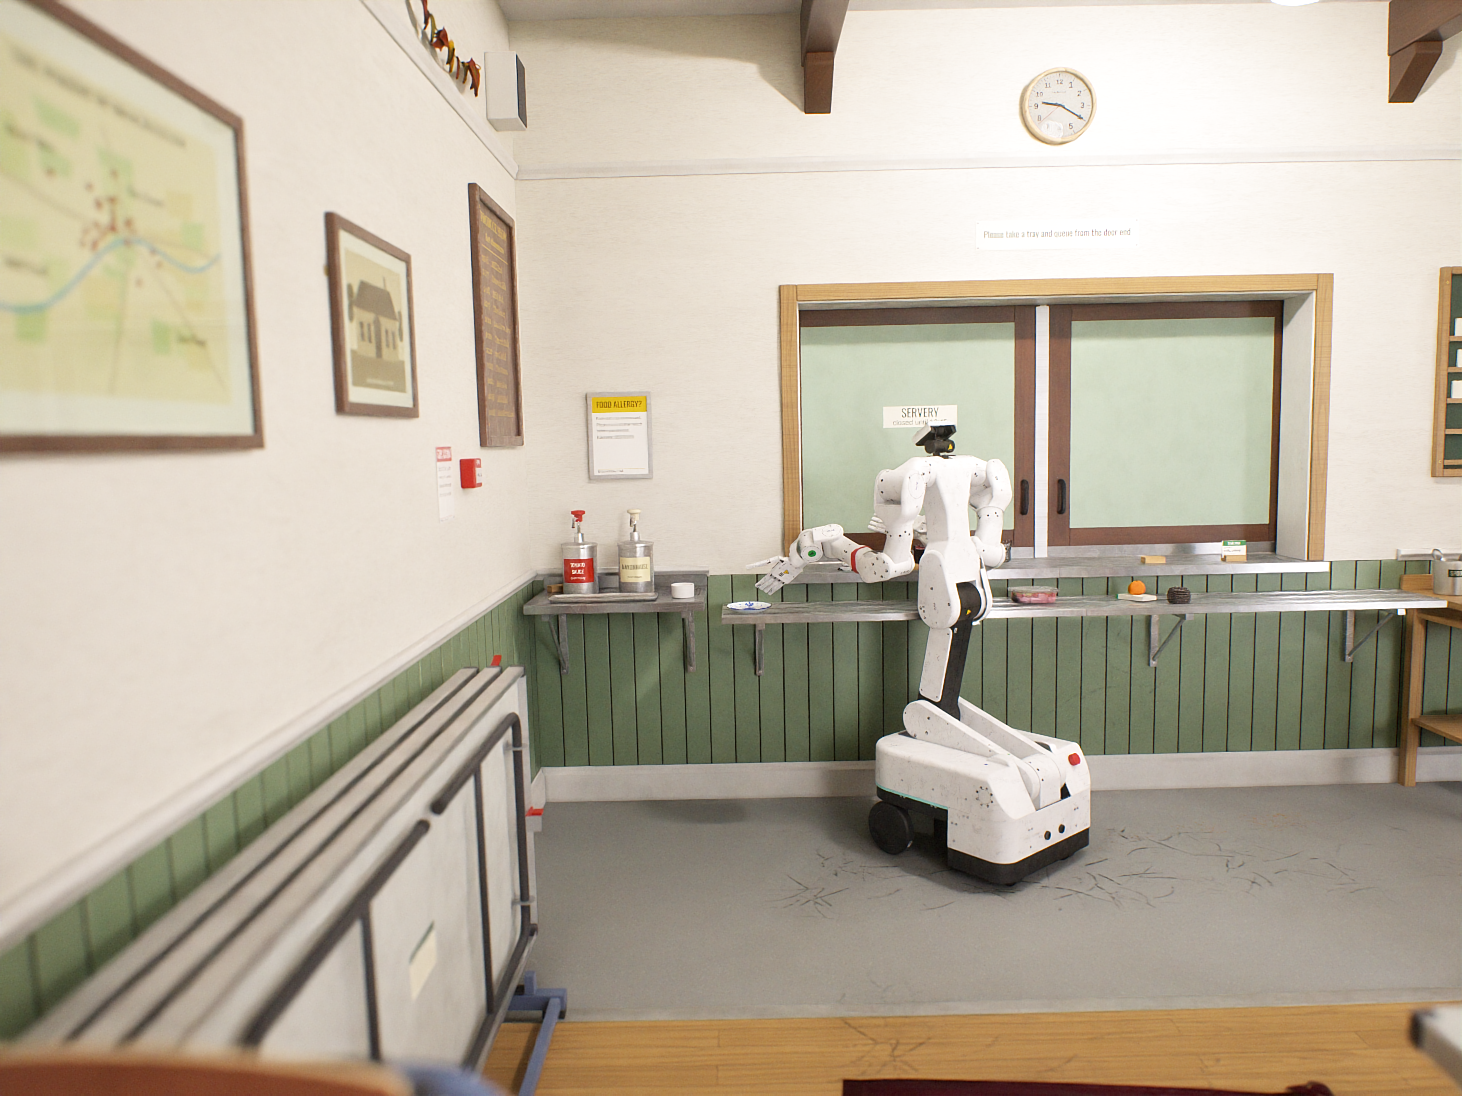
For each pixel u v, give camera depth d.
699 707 4.150
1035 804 3.319
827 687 4.138
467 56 3.267
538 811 2.763
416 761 1.972
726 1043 2.474
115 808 1.349
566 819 3.984
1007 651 4.117
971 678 4.129
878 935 2.995
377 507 2.371
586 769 4.177
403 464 2.563
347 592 2.177
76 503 1.284
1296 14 3.852
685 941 2.988
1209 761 4.142
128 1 1.412
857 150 3.920
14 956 1.141
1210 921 3.021
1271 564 4.016
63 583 1.255
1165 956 2.827
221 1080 0.613
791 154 3.924
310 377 2.010
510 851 2.690
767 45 3.881
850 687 4.137
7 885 1.143
